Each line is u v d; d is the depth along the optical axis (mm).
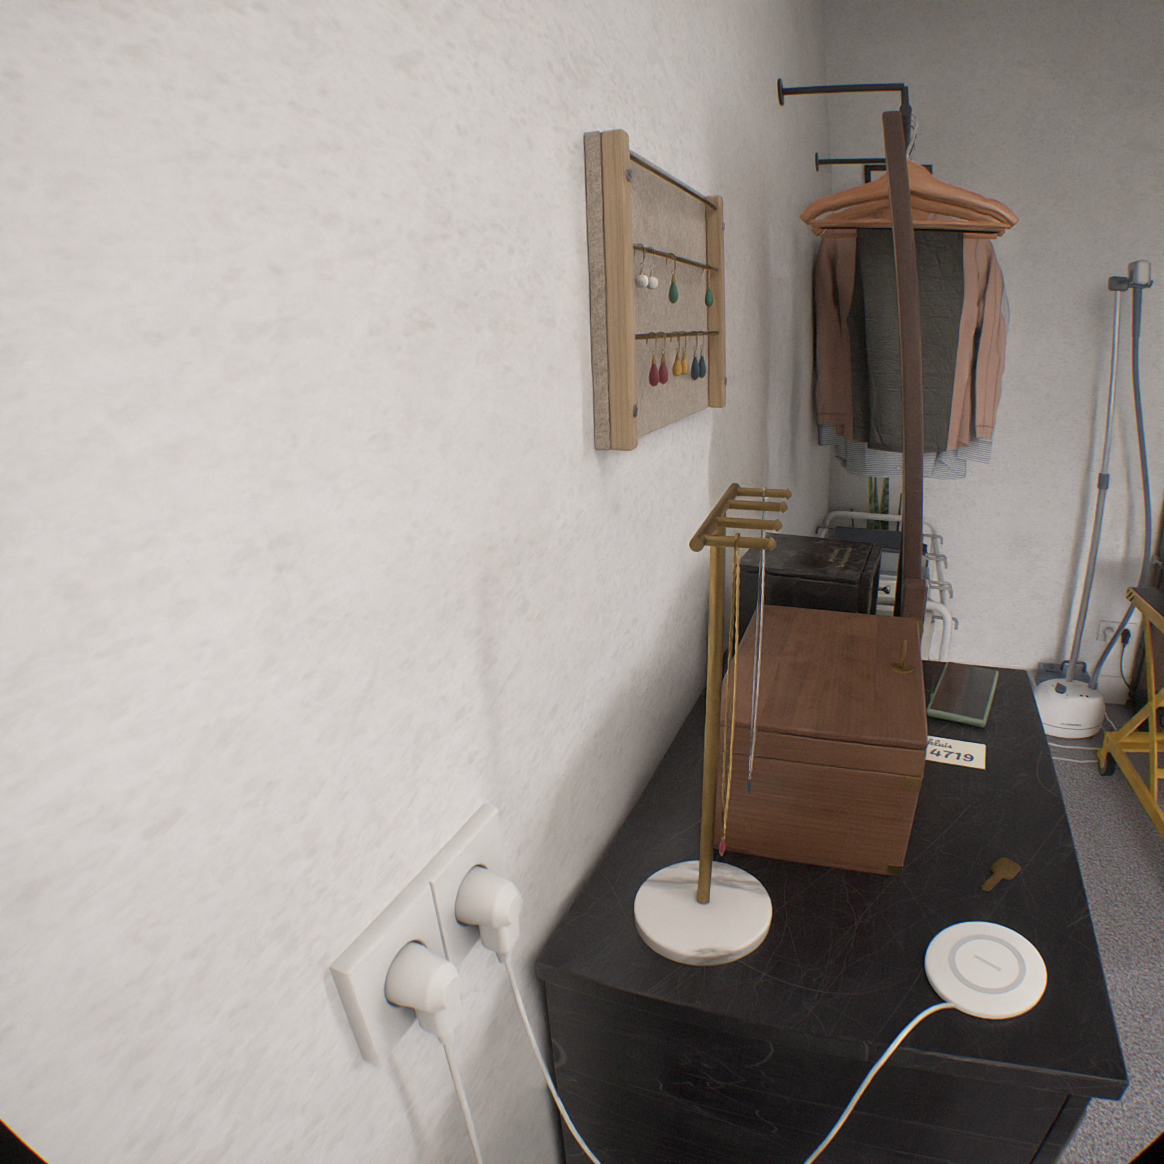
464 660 408
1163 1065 1036
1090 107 1900
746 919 510
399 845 358
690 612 869
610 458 589
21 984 168
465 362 384
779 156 1285
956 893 523
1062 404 2229
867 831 553
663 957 494
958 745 733
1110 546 2276
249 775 262
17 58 149
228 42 212
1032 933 465
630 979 474
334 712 309
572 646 549
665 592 764
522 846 495
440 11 319
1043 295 2156
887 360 1545
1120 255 2004
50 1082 173
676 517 779
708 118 799
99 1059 190
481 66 361
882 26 2090
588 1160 582
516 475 447
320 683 300
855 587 783
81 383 187
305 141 256
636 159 517
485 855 423
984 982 421
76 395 186
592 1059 520
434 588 376
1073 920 468
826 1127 446
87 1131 182
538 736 506
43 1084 170
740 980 466
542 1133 576
